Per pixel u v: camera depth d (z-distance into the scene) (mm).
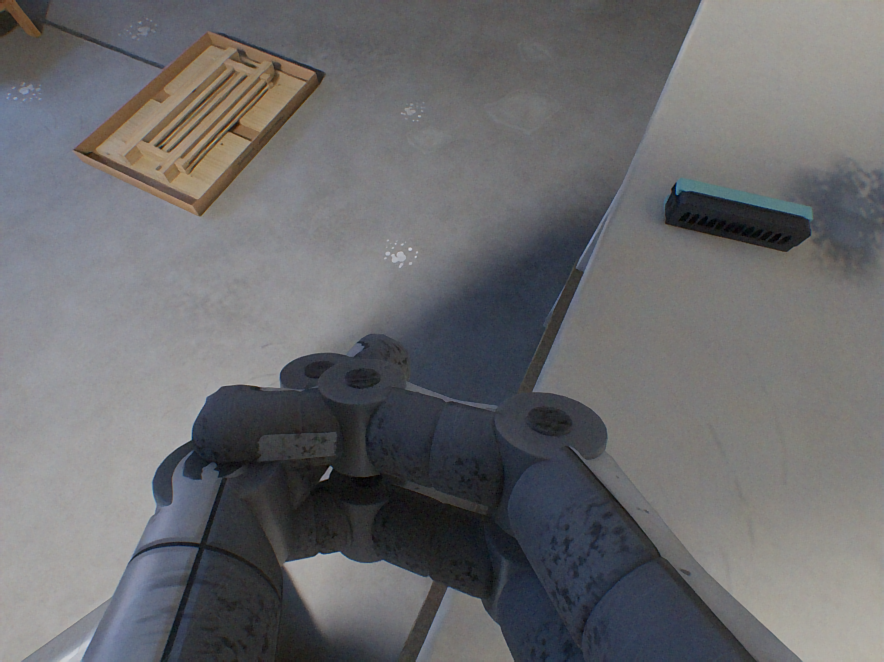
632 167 359
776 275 317
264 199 1395
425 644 233
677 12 1823
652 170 354
